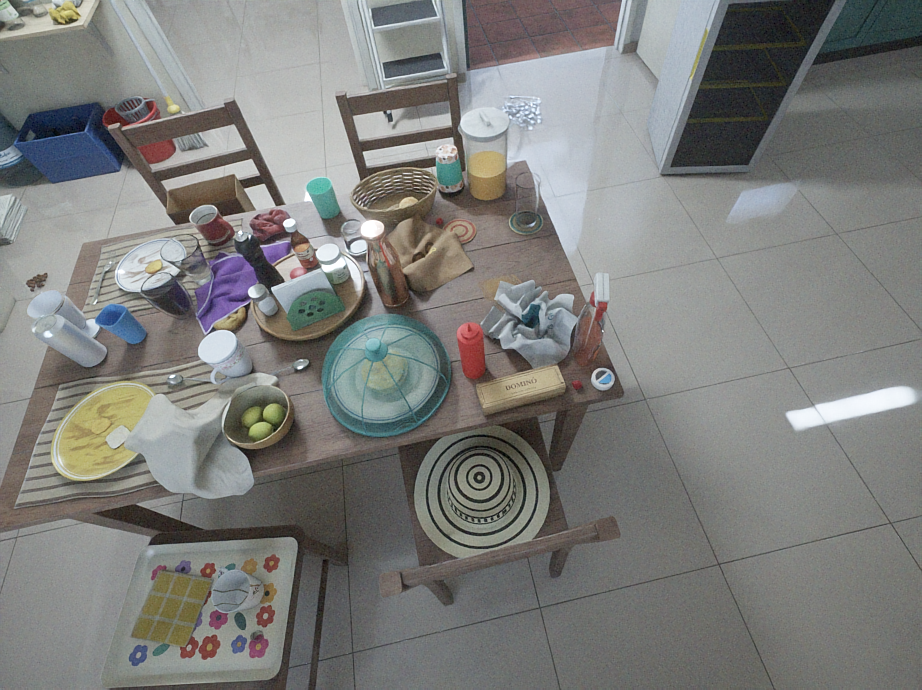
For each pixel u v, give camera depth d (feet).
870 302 6.558
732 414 5.822
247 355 3.603
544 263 4.117
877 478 5.315
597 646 4.647
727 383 6.046
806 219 7.449
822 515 5.147
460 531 3.901
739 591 4.819
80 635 4.987
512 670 4.587
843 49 9.505
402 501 5.516
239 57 11.371
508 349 3.676
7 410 6.518
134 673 3.510
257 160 5.428
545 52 10.603
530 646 4.682
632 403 5.983
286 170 8.942
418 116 9.608
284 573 3.813
